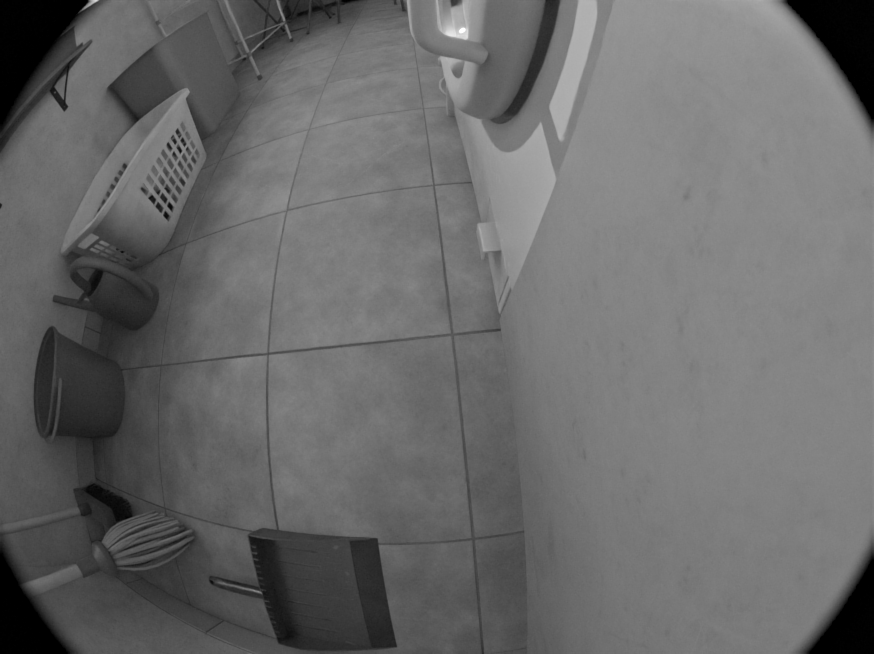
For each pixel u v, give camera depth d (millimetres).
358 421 459
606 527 122
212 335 513
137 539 263
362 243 550
